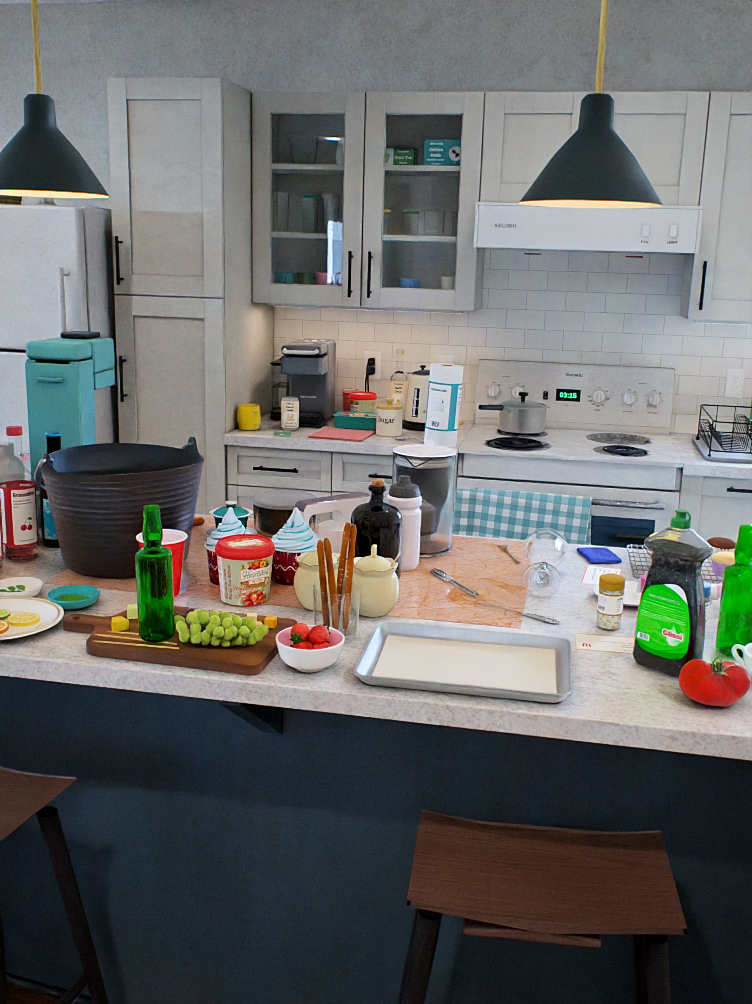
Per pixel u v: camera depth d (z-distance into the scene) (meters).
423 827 1.647
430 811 1.693
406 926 1.962
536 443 3.607
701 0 3.620
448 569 2.168
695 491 3.422
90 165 4.193
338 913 1.985
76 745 2.013
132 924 2.088
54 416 2.320
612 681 1.620
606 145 1.688
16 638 1.726
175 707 1.949
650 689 1.593
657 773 1.790
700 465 3.369
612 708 1.522
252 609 1.897
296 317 4.167
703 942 1.849
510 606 1.950
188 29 3.989
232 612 1.827
